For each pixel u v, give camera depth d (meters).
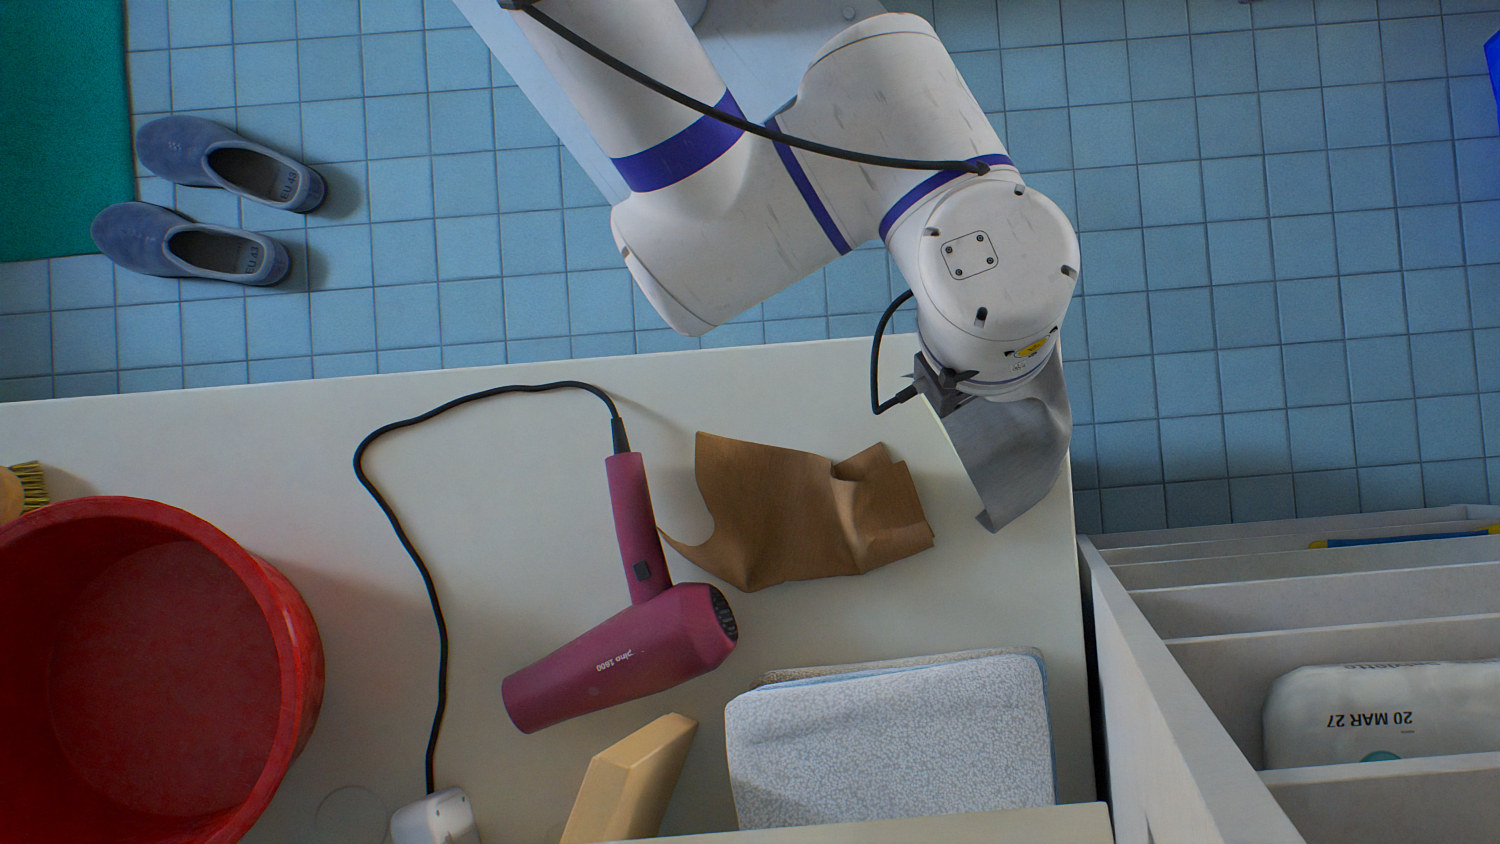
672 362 1.242
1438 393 2.113
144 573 1.225
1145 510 2.101
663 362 1.242
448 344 2.116
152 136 2.081
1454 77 2.144
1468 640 0.699
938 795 1.089
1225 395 2.113
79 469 1.235
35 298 2.120
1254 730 0.696
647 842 0.587
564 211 2.130
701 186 0.840
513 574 1.230
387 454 1.236
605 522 1.233
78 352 2.115
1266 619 1.026
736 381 1.241
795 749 1.093
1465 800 0.370
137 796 1.213
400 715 1.222
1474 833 0.370
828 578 1.230
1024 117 2.140
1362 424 2.110
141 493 1.234
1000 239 0.832
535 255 2.125
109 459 1.236
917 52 0.873
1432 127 2.139
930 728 1.093
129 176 2.126
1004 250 0.830
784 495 1.230
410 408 1.239
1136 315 2.120
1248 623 1.025
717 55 2.133
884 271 2.124
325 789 1.218
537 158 2.135
